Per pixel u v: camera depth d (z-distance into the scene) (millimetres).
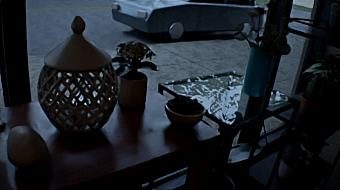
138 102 683
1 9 610
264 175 1312
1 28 654
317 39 932
